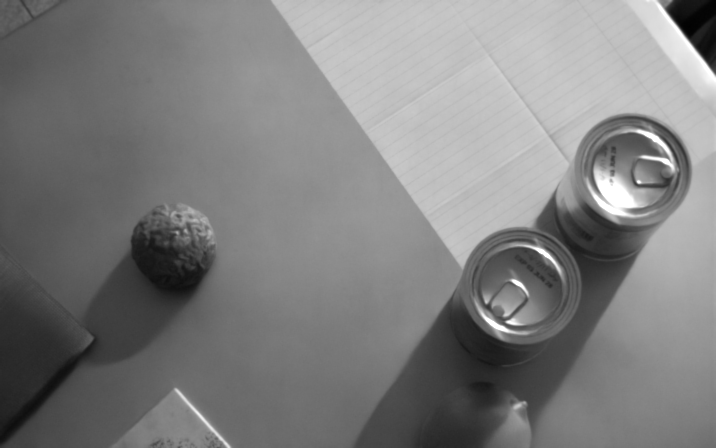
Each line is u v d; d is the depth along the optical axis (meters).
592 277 1.002
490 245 0.897
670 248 1.006
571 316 0.884
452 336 0.992
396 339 0.992
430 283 1.001
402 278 1.001
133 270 1.003
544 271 0.893
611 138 0.913
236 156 1.021
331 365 0.988
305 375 0.986
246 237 1.008
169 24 1.044
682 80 1.034
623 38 1.041
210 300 0.998
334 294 0.999
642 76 1.035
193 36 1.042
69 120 1.028
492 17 1.045
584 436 0.977
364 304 0.997
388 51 1.039
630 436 0.977
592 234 0.946
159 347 0.990
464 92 1.032
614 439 0.976
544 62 1.037
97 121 1.027
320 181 1.017
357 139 1.024
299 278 1.001
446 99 1.031
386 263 1.004
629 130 0.914
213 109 1.029
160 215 0.958
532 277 0.893
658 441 0.976
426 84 1.033
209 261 0.972
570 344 0.991
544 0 1.048
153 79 1.035
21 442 0.976
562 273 0.893
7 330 0.942
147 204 1.014
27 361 0.949
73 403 0.982
